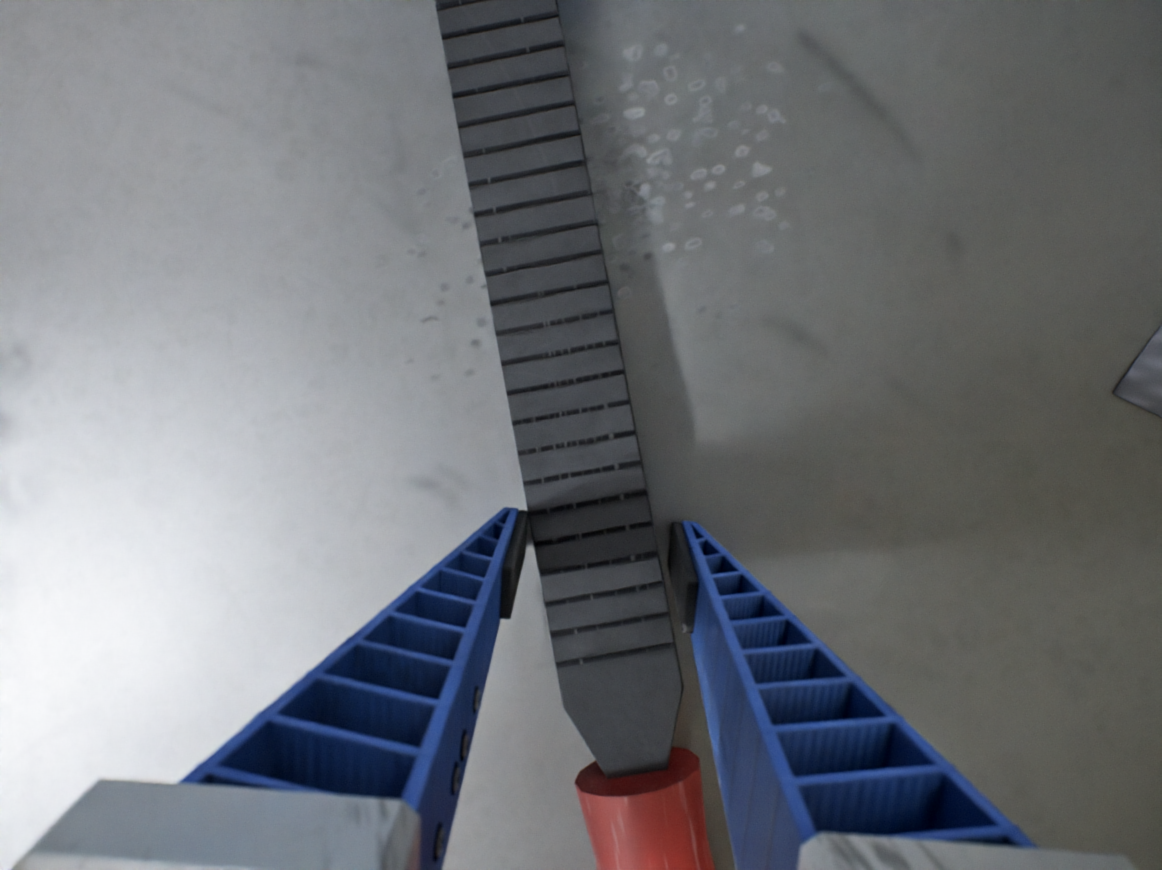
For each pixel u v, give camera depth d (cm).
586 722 16.7
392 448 18.2
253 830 6.5
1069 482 17.7
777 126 17.7
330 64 18.0
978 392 17.7
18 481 18.5
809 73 17.7
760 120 17.7
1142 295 17.6
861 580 17.9
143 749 18.5
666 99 17.7
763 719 9.5
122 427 18.4
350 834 6.6
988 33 17.5
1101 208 17.6
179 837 6.4
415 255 18.1
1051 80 17.5
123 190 18.2
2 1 18.2
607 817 15.9
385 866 6.3
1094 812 17.9
